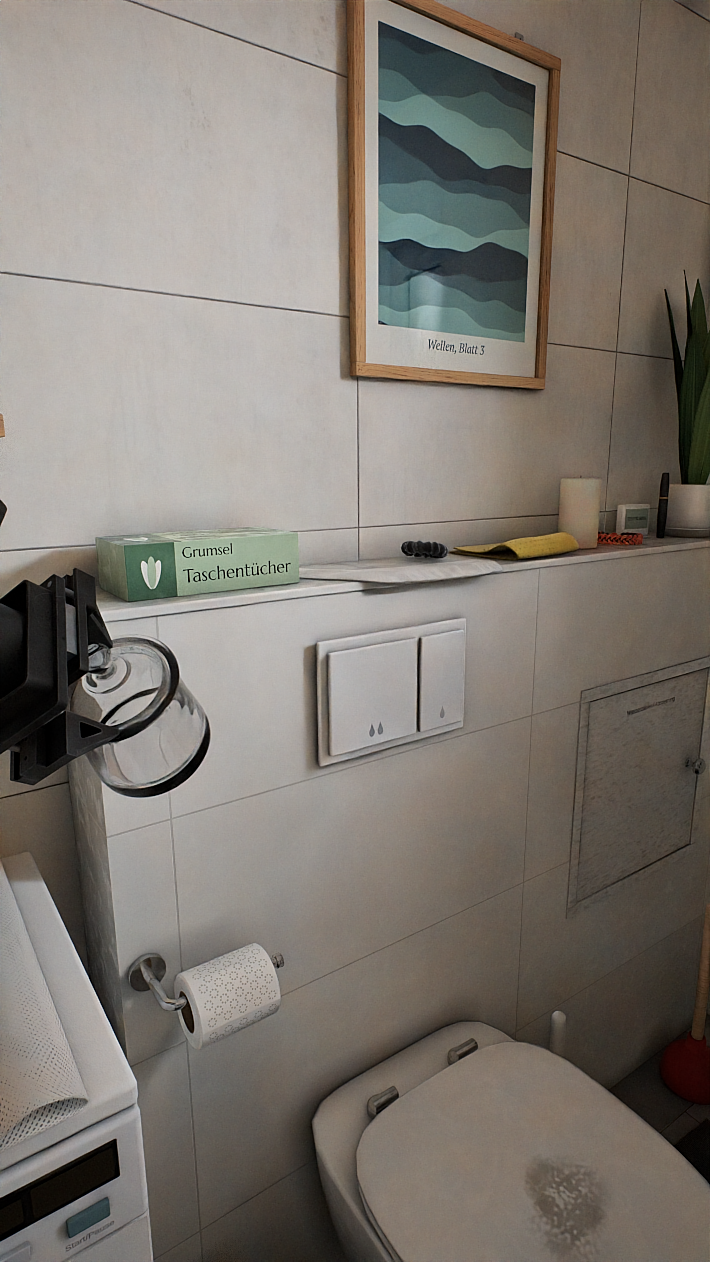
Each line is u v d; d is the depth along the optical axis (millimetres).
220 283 911
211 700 821
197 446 932
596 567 1173
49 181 784
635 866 1410
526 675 1123
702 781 1496
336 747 910
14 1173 488
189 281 888
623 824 1358
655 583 1276
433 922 1105
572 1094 970
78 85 783
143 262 854
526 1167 868
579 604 1166
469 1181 852
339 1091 1035
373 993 1058
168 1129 895
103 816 778
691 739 1443
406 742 988
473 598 1027
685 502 1386
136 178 833
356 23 931
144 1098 867
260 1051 956
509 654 1092
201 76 853
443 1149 892
